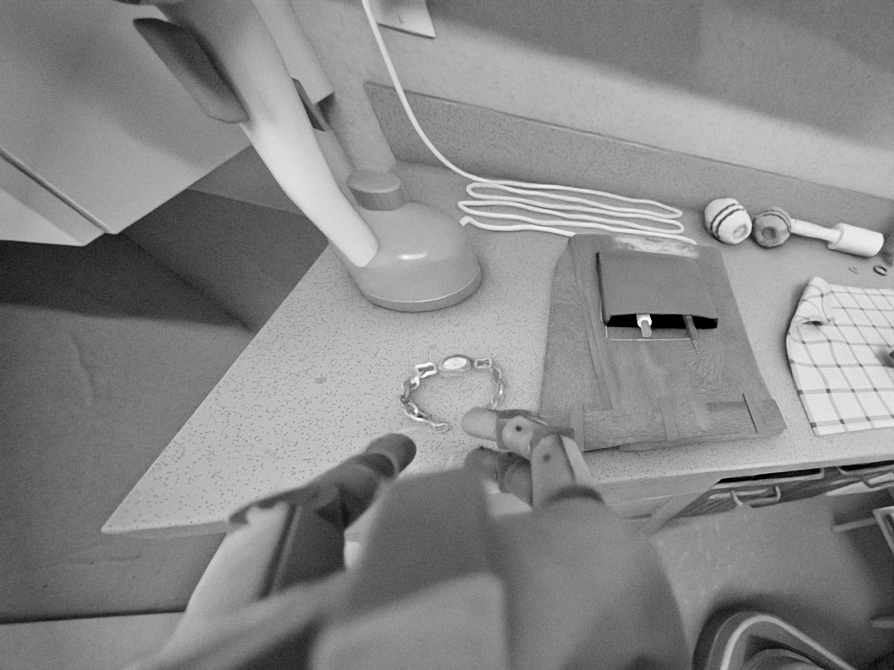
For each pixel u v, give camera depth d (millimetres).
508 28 395
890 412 406
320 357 273
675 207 605
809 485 879
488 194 479
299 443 232
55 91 196
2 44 178
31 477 425
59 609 448
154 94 241
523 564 50
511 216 452
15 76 182
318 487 94
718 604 1001
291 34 353
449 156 482
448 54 405
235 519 79
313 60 382
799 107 517
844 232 623
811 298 476
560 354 317
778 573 1099
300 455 228
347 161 474
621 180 551
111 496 497
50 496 441
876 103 530
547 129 473
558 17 394
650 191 575
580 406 280
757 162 579
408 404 260
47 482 438
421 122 443
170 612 567
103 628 478
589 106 472
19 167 185
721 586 1033
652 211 574
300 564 67
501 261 399
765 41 443
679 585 1005
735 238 557
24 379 420
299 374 261
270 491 212
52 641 432
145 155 236
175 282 575
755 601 1031
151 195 239
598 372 309
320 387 259
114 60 220
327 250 343
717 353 361
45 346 437
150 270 542
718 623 861
